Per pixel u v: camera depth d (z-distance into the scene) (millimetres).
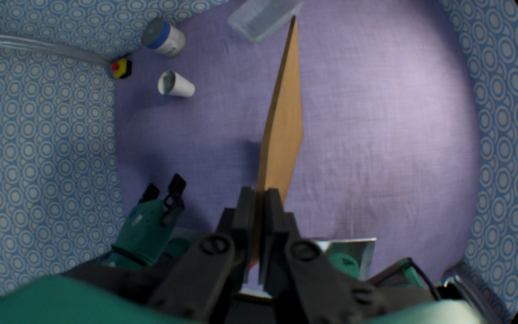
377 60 314
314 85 385
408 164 309
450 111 240
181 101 536
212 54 481
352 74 346
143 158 629
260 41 423
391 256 329
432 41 229
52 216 404
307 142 405
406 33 263
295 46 158
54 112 432
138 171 648
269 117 102
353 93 351
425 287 269
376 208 348
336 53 353
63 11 250
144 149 622
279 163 174
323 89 378
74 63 482
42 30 259
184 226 575
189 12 477
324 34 357
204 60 493
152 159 608
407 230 312
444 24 190
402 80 294
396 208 326
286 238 52
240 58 449
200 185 532
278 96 107
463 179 230
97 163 621
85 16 324
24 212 299
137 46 605
